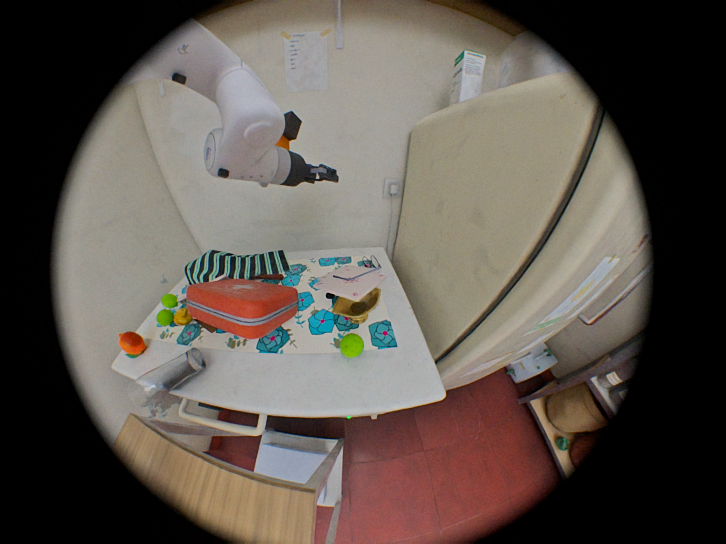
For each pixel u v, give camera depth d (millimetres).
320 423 731
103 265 247
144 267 403
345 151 516
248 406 226
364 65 326
